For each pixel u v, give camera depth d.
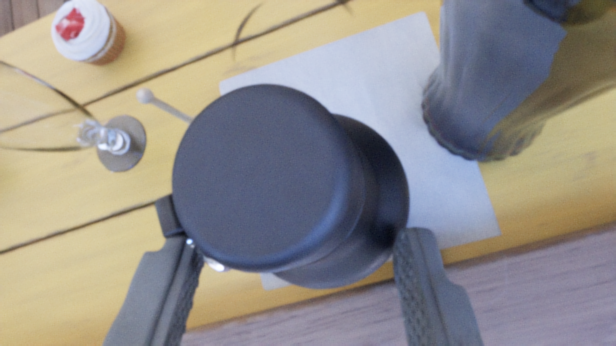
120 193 0.415
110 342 0.095
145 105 0.422
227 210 0.098
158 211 0.109
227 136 0.101
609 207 0.307
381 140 0.162
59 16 0.412
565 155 0.319
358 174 0.104
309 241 0.093
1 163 0.460
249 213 0.097
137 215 0.406
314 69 0.380
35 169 0.446
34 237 0.434
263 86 0.102
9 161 0.457
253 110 0.100
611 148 0.312
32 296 0.424
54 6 1.738
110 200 0.417
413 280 0.129
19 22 1.777
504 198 0.326
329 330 0.297
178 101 0.413
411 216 0.341
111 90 0.436
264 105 0.100
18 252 0.437
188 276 0.118
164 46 0.426
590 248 0.263
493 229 0.324
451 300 0.119
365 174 0.118
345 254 0.148
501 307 0.271
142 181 0.410
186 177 0.102
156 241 0.397
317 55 0.381
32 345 0.416
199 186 0.101
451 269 0.283
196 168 0.102
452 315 0.115
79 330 0.405
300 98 0.098
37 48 0.470
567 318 0.261
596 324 0.256
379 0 0.375
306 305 0.304
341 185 0.093
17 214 0.444
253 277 0.368
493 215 0.325
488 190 0.330
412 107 0.353
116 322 0.100
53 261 0.424
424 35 0.359
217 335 0.317
